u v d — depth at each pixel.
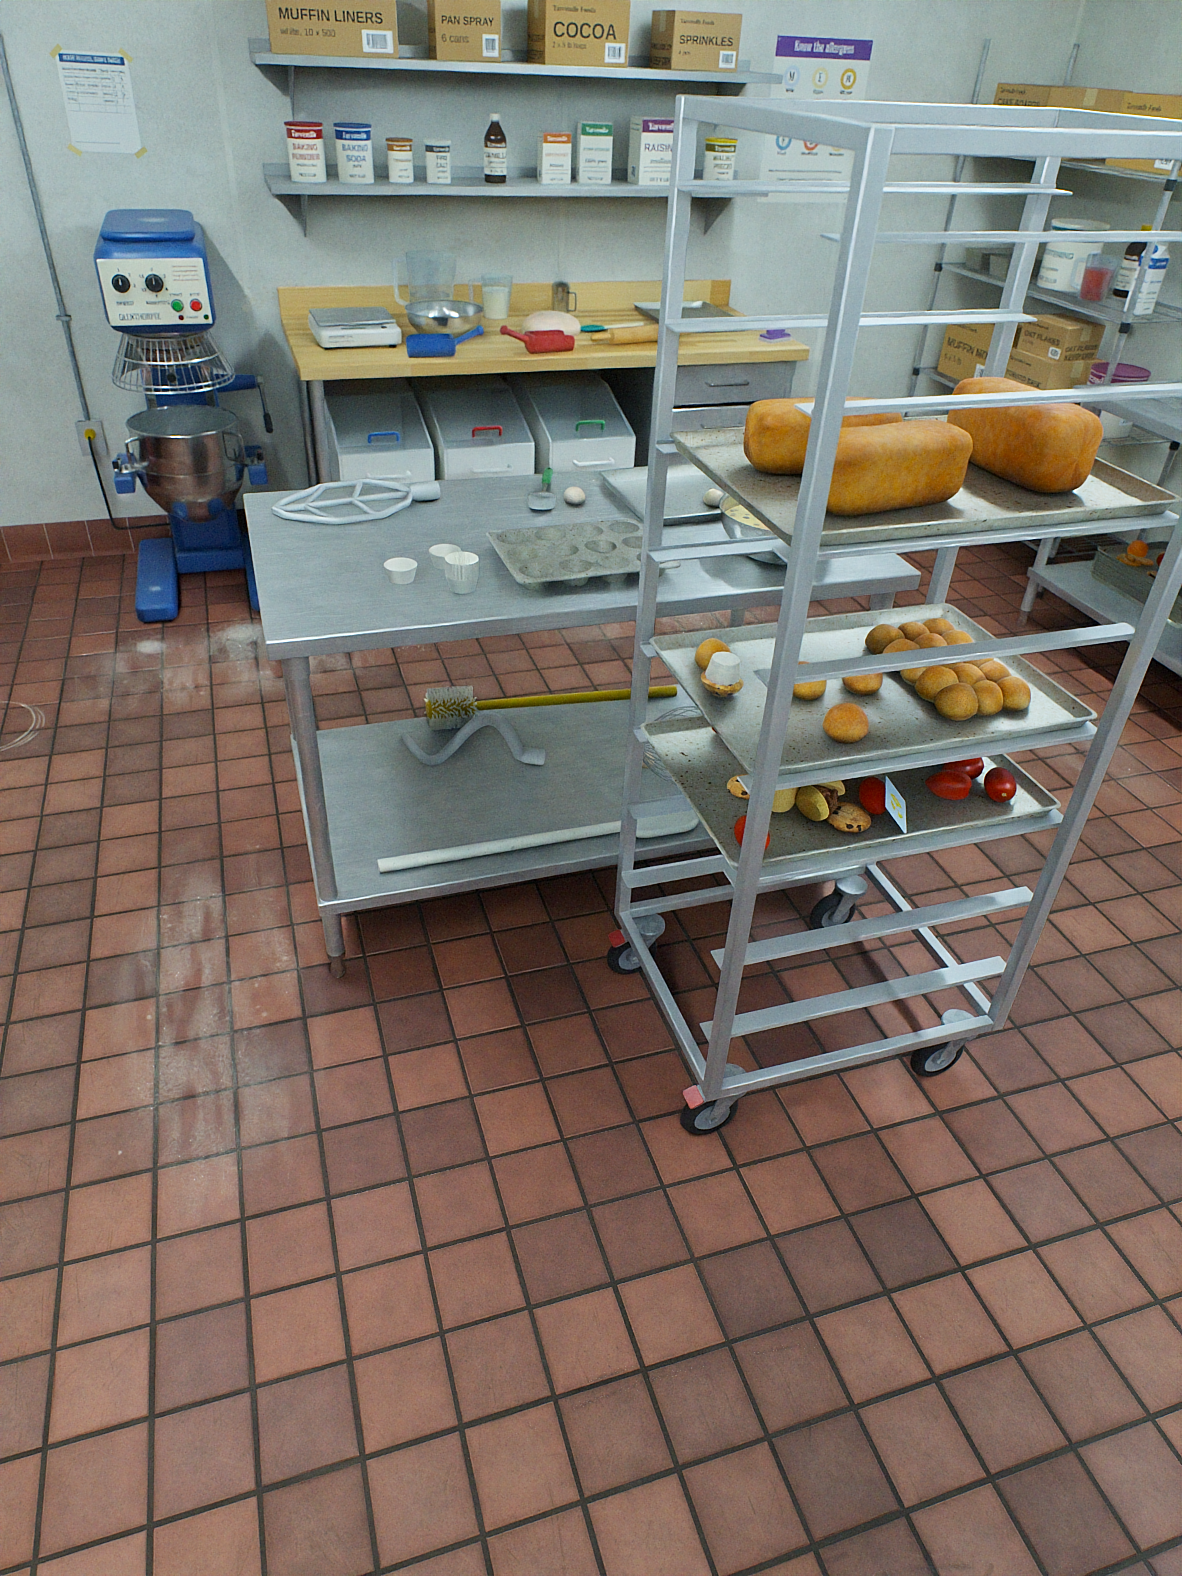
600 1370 1.738
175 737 3.215
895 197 4.440
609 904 2.675
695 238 4.286
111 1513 1.545
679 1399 1.706
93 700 3.369
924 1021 2.394
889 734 1.752
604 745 2.838
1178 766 3.309
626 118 3.959
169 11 3.381
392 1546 1.525
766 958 1.845
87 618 3.824
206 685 3.476
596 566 2.111
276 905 2.621
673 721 2.076
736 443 1.767
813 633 2.043
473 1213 1.960
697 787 1.933
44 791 2.969
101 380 3.921
